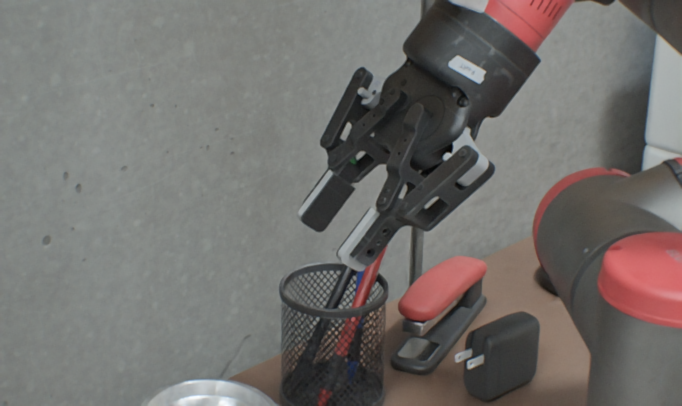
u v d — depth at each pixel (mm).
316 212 857
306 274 1132
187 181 1002
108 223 959
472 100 799
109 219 958
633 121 1448
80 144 920
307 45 1052
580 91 1355
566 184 921
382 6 1102
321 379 1060
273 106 1044
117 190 956
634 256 779
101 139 932
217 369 1087
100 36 906
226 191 1035
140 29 928
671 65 1320
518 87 818
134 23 923
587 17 1324
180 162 991
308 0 1038
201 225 1026
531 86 1290
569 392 1054
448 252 1271
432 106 817
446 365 1090
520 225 1347
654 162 1365
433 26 806
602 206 875
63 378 971
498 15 797
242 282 1078
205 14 967
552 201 921
